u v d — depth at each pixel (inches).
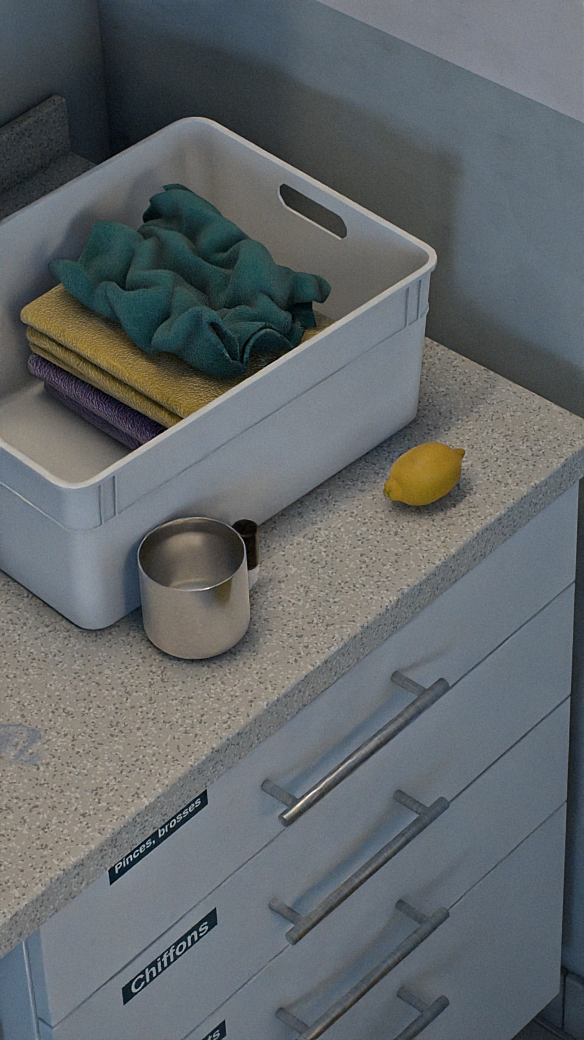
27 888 85.93
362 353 96.04
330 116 105.66
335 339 94.47
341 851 100.67
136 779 88.96
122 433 99.48
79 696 91.61
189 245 98.41
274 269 96.18
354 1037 107.67
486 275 104.37
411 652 98.35
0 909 85.37
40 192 111.23
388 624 94.69
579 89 96.26
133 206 102.61
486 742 105.47
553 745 109.80
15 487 91.43
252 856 96.32
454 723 102.94
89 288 97.34
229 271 97.34
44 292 101.29
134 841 88.62
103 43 112.66
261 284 95.66
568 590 105.21
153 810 88.68
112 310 96.88
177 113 111.78
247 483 95.11
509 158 100.32
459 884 108.82
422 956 109.07
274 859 97.34
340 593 94.64
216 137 102.49
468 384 102.13
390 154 104.49
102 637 93.50
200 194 104.40
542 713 107.92
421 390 101.97
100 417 100.06
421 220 105.23
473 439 99.98
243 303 96.43
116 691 91.72
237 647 92.98
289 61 105.62
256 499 95.98
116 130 115.05
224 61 108.17
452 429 100.40
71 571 91.79
